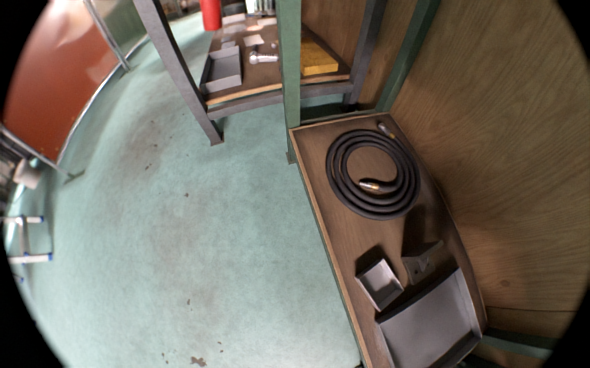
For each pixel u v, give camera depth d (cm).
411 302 28.1
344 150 48.2
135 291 41.0
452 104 33.7
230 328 40.3
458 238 35.9
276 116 81.0
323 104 85.8
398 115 56.0
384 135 51.5
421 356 22.4
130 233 51.6
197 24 185.6
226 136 75.1
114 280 41.0
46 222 43.6
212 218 57.5
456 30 23.7
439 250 34.8
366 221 38.9
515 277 19.7
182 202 59.7
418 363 21.6
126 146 73.1
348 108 79.3
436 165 44.8
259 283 48.2
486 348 21.6
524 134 17.7
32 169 50.1
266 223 57.6
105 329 29.3
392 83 46.3
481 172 30.0
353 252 35.6
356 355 36.7
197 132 76.5
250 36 90.8
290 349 38.1
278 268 50.7
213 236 54.5
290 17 23.8
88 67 69.0
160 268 47.0
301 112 82.5
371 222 38.8
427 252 28.1
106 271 41.9
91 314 30.2
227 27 106.0
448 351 21.6
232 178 65.2
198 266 49.2
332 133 51.0
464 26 21.4
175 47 34.5
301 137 50.0
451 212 41.5
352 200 40.2
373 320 28.2
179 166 67.3
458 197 38.3
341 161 45.5
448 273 30.7
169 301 41.9
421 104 44.1
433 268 31.8
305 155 47.1
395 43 44.0
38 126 32.6
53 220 45.7
